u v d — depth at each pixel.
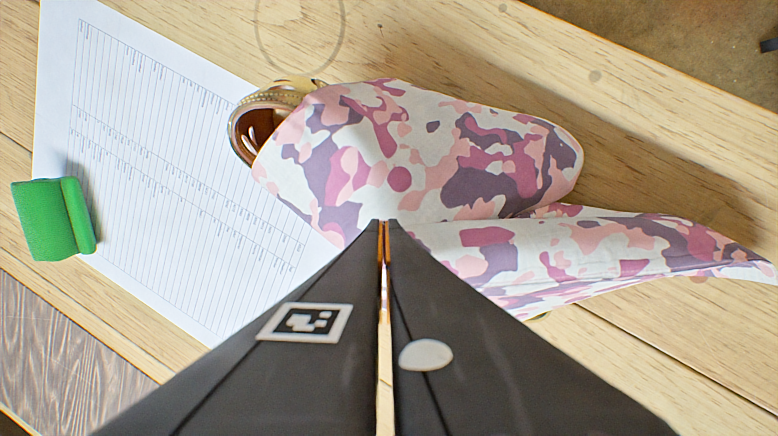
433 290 0.090
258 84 0.341
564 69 0.263
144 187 0.418
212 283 0.423
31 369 0.591
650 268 0.195
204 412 0.051
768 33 0.833
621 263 0.193
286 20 0.317
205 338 0.450
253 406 0.053
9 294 0.556
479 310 0.080
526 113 0.278
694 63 0.887
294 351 0.065
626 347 0.298
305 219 0.206
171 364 0.483
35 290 0.536
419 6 0.282
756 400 0.279
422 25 0.285
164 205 0.415
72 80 0.410
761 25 0.833
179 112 0.376
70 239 0.430
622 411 0.052
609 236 0.199
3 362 0.613
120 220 0.443
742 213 0.252
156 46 0.365
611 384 0.058
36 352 0.574
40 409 0.615
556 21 0.257
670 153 0.256
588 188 0.278
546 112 0.273
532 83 0.271
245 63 0.340
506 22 0.267
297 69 0.325
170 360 0.481
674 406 0.298
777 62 0.841
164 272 0.443
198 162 0.385
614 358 0.304
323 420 0.050
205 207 0.397
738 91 0.875
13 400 0.636
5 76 0.442
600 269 0.190
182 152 0.388
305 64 0.322
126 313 0.485
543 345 0.067
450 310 0.080
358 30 0.301
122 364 0.512
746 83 0.867
